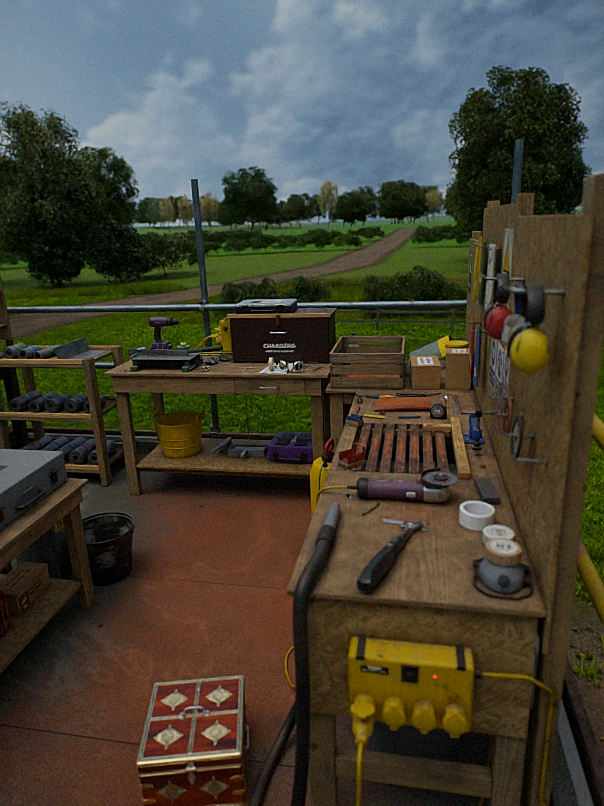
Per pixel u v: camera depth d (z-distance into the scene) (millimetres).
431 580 1467
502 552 1410
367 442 2405
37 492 2375
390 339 3539
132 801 1773
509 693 1440
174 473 4140
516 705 1446
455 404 2833
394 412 2756
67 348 3902
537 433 1473
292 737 1973
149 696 2172
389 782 1621
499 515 1770
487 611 1363
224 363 3667
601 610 1526
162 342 3902
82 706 2139
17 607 2401
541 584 1397
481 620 1393
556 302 1299
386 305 3815
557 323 1286
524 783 1767
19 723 2076
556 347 1292
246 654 2363
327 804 1685
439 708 1402
